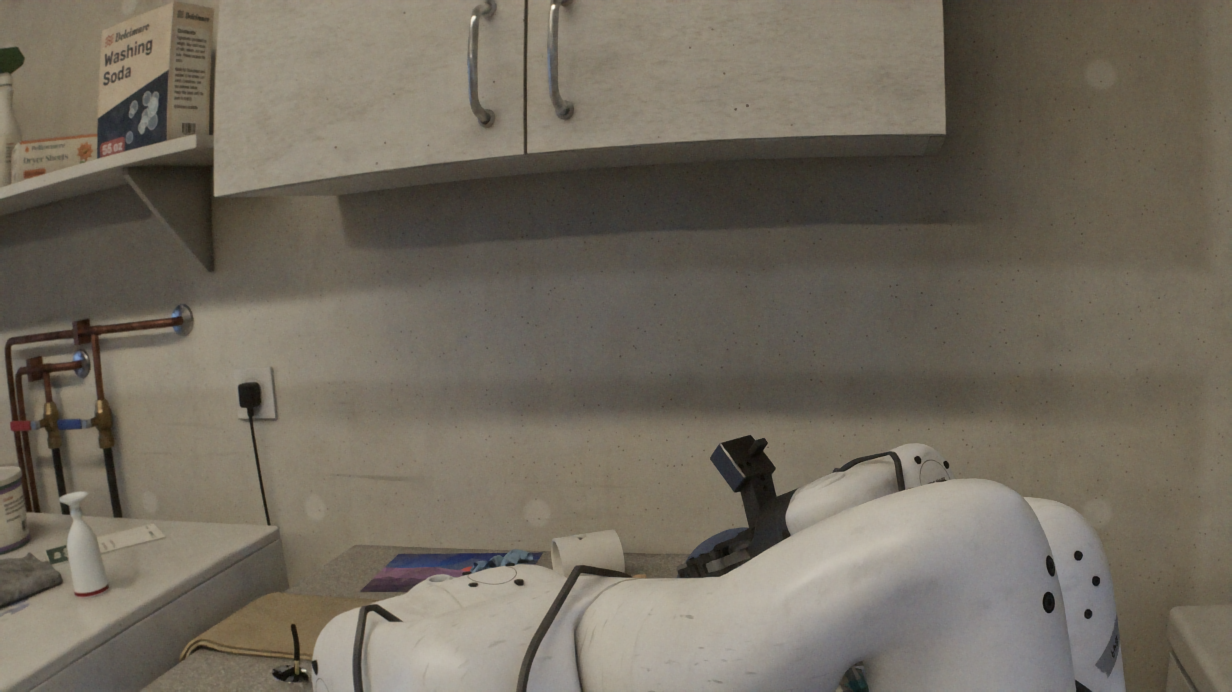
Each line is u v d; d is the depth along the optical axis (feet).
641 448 4.657
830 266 4.428
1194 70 4.131
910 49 3.207
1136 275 4.355
